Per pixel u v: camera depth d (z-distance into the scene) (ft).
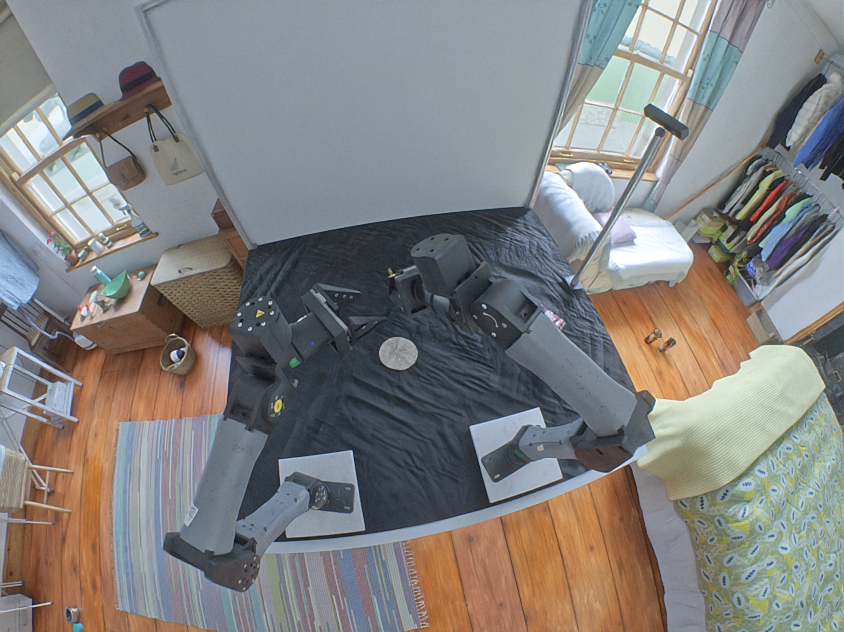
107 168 3.056
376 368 2.694
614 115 5.032
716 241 8.046
